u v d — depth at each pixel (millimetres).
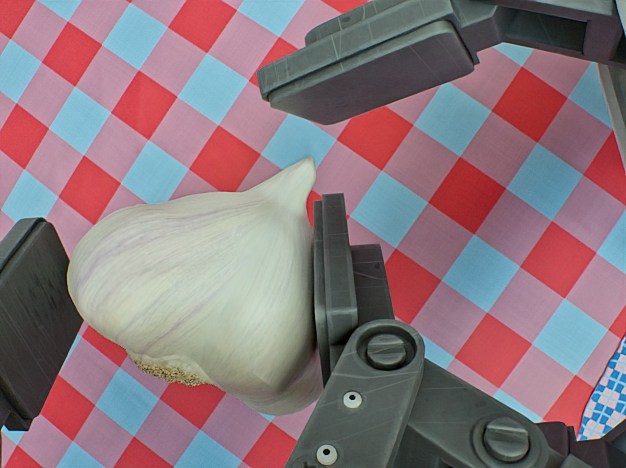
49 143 280
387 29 82
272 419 267
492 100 255
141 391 275
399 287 260
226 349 102
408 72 95
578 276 251
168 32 272
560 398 252
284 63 91
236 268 102
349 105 108
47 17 280
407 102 259
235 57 269
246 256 104
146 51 274
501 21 88
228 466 270
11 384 92
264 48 267
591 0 70
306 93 94
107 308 95
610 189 249
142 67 274
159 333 99
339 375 71
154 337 100
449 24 80
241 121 268
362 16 92
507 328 255
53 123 280
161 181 273
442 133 258
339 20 94
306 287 106
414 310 259
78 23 278
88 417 278
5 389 92
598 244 250
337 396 68
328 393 69
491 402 71
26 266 102
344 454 61
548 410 252
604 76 99
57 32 280
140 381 275
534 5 75
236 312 100
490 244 255
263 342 100
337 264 88
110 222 108
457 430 68
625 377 246
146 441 274
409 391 68
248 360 100
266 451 267
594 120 250
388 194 261
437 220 258
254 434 268
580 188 251
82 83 278
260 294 101
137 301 94
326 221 100
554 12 75
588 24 76
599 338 250
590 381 250
